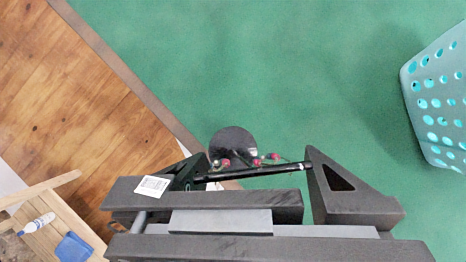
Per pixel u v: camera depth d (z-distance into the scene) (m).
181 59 0.265
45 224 0.933
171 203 0.075
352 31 0.237
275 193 0.071
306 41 0.244
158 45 0.266
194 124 0.274
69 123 1.125
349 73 0.243
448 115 0.190
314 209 0.110
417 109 0.224
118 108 1.079
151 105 0.280
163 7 0.259
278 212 0.070
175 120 0.279
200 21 0.256
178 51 0.264
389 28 0.232
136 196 0.081
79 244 0.947
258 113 0.262
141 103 1.060
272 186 0.273
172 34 0.262
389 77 0.239
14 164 1.202
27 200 0.985
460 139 0.187
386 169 0.253
